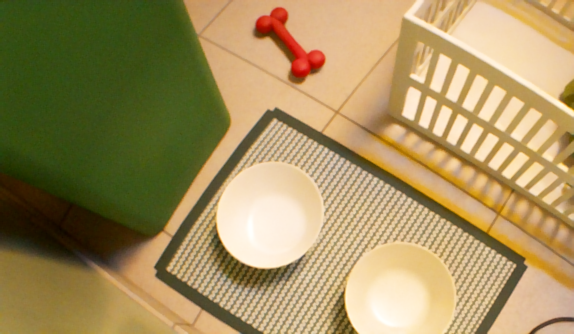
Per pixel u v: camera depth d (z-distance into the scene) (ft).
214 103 1.840
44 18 0.833
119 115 1.264
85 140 1.169
